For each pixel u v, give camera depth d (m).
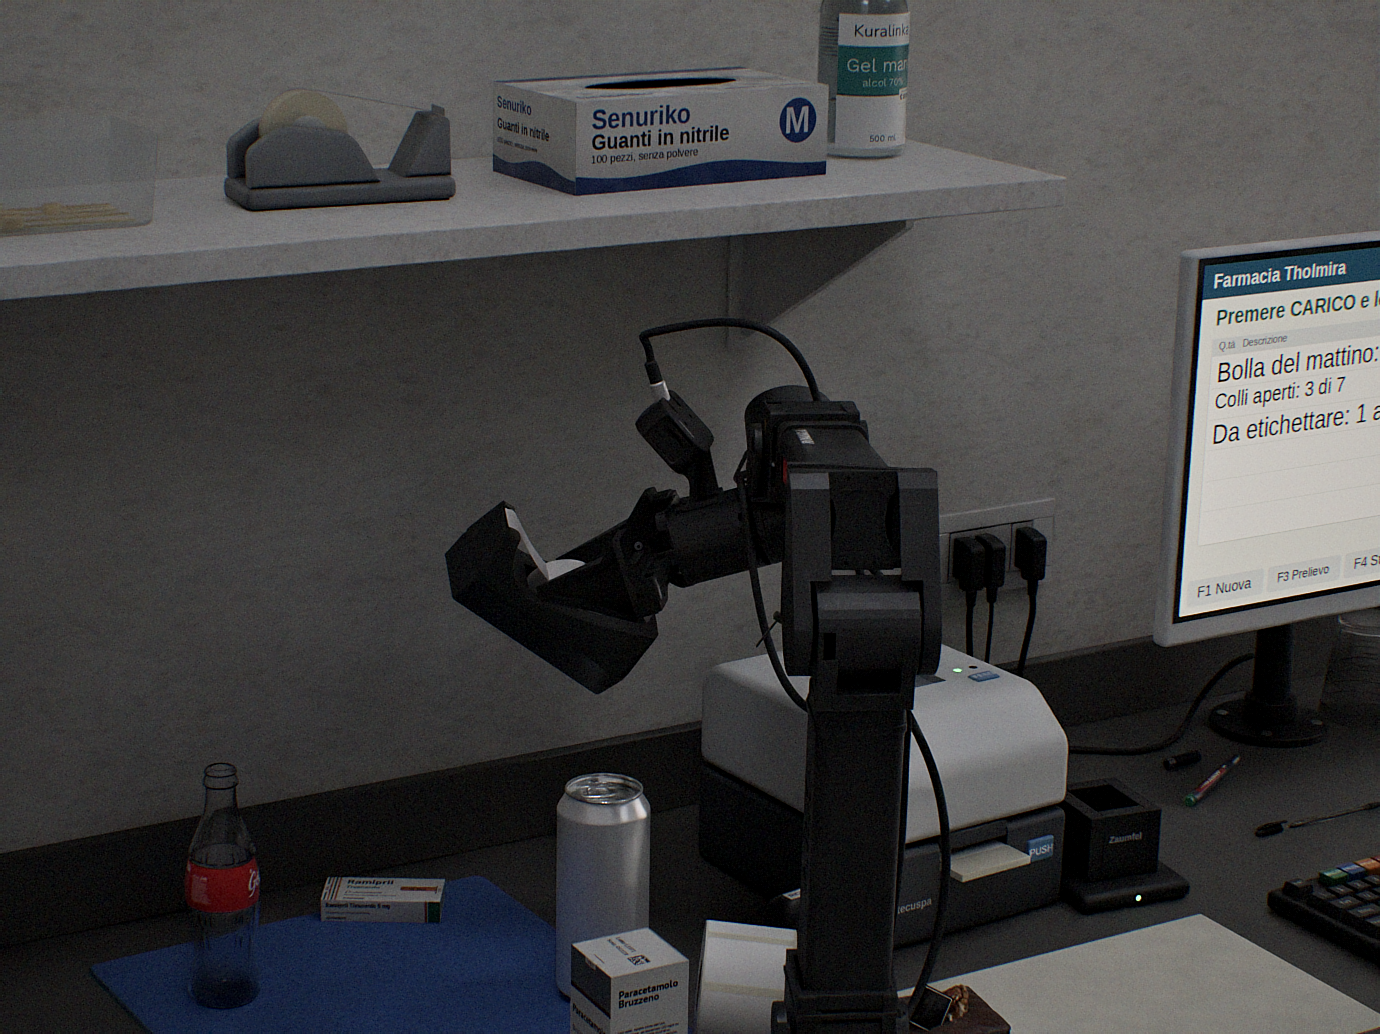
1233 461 2.209
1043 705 2.116
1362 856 2.251
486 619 1.883
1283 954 2.069
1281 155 2.504
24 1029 1.912
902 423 2.360
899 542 1.594
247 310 2.024
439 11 2.041
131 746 2.066
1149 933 2.099
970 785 2.055
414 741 2.192
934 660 1.566
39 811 2.042
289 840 2.136
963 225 2.340
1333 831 2.301
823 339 2.296
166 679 2.067
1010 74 2.324
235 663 2.093
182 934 2.064
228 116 1.978
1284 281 2.188
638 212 1.871
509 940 2.056
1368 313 2.244
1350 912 2.082
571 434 2.194
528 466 2.181
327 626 2.125
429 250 1.796
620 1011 1.728
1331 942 2.091
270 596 2.094
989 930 2.099
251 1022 1.920
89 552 2.009
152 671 2.059
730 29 2.173
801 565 1.556
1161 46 2.400
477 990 1.975
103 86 1.925
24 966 2.007
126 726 2.060
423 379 2.113
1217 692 2.612
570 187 1.932
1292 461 2.243
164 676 2.066
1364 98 2.538
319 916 2.090
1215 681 2.533
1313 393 2.235
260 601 2.091
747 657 2.340
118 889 2.071
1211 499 2.208
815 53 2.219
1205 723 2.543
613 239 1.865
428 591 2.163
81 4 1.902
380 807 2.171
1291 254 2.185
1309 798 2.371
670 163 1.965
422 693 2.185
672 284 2.206
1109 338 2.455
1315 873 2.216
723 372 2.253
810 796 1.607
